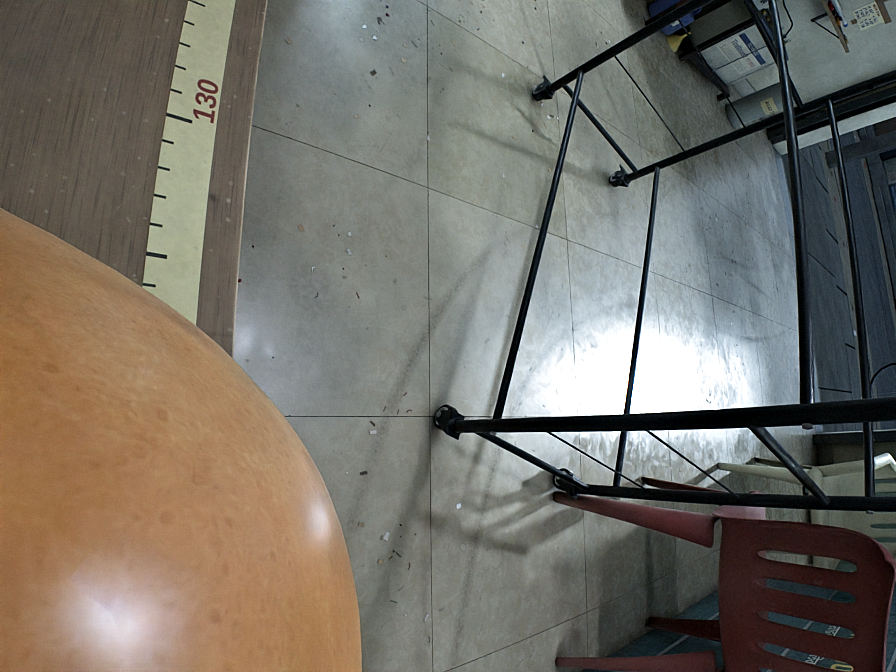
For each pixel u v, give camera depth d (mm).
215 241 166
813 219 4577
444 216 1343
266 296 991
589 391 1658
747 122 3182
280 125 1063
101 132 146
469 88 1491
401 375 1175
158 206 155
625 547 1668
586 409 1633
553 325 1584
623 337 1850
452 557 1193
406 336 1201
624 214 1997
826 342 4142
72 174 139
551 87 1622
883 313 7579
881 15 2602
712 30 2662
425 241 1286
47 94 136
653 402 1926
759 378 2783
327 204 1113
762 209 3360
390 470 1117
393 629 1059
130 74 153
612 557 1612
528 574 1350
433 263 1292
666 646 1564
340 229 1125
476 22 1567
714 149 2878
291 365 1004
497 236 1472
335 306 1088
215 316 163
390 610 1063
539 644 1339
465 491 1249
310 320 1045
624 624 1608
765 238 3291
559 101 1812
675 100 2592
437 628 1133
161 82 160
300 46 1122
